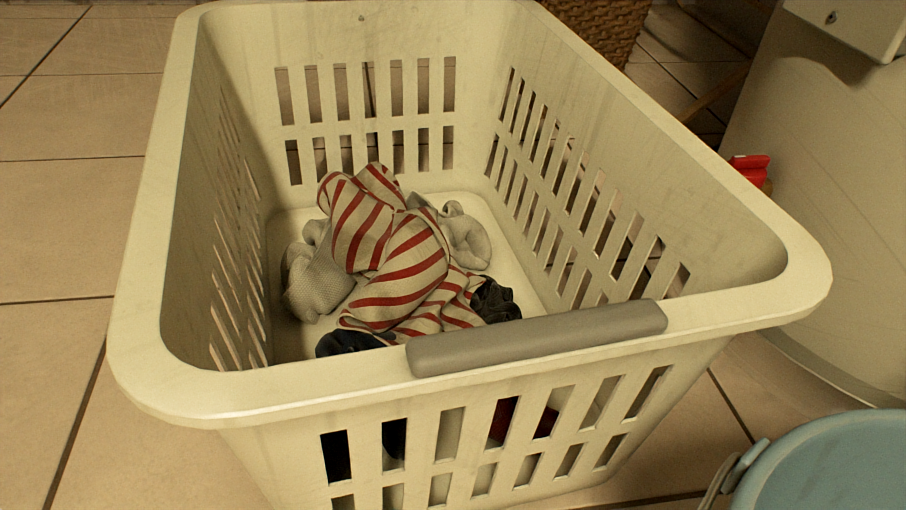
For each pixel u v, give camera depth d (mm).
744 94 649
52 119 954
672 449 539
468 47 722
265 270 662
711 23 1464
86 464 503
